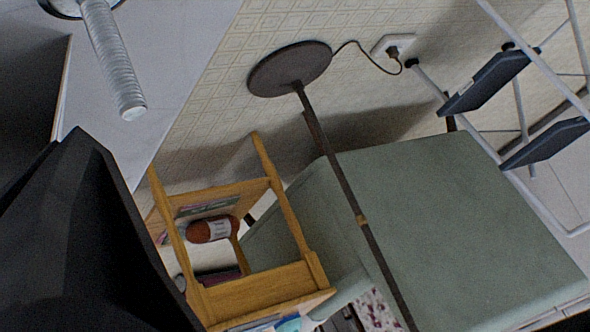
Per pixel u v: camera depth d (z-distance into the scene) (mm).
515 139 3774
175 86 261
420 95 2547
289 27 1726
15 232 94
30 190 113
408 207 2163
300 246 2079
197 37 237
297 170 2739
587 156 3377
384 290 1974
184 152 2142
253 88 1903
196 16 226
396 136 2867
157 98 264
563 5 2333
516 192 2424
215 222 2173
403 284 1950
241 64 1794
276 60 1812
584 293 3507
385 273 1706
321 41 1860
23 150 258
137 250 125
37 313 66
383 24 1920
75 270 113
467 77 2580
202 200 2057
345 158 2207
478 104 2160
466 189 2330
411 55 2188
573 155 3438
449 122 2571
